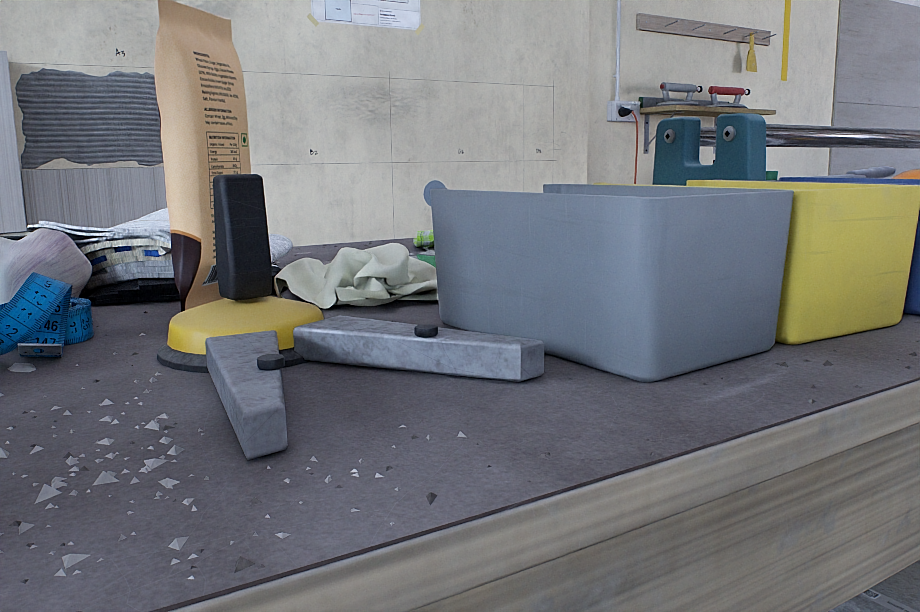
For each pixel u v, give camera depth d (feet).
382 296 1.507
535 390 0.957
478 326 1.253
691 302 0.981
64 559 0.551
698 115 11.508
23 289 1.093
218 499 0.654
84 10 7.001
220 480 0.694
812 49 12.941
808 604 1.188
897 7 14.063
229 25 1.485
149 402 0.927
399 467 0.720
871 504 1.244
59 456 0.754
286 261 2.276
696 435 0.791
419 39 8.882
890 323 1.269
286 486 0.680
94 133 7.201
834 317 1.184
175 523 0.610
